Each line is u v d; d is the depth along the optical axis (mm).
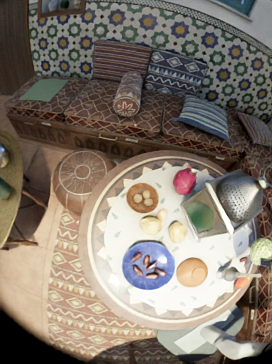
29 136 1013
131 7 755
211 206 380
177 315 283
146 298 311
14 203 380
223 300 333
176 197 572
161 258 404
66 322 337
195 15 798
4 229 310
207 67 1068
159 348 347
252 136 1107
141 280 341
